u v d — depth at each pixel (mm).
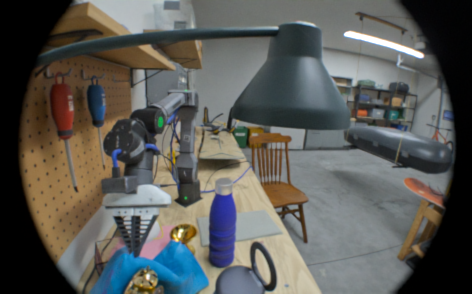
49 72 284
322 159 4242
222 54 4526
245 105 202
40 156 275
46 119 289
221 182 426
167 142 1479
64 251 314
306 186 2899
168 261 414
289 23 194
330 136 4872
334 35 3807
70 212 353
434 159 1829
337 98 189
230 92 4796
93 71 434
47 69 272
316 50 198
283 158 4174
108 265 320
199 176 990
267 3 2682
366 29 3191
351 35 3529
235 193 837
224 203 422
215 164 1167
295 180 3094
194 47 1110
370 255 1549
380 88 5131
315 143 4862
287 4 2657
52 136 307
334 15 2834
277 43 205
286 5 2693
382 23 2774
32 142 255
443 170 1883
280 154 1938
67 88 288
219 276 217
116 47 147
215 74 4628
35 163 262
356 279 1314
